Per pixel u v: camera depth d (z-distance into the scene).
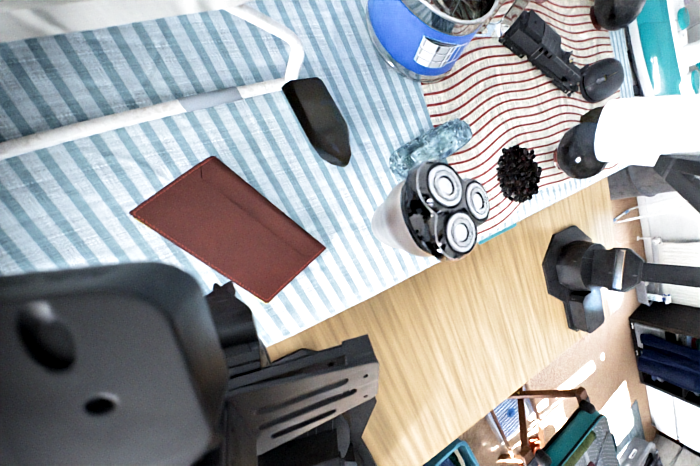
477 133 0.331
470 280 0.537
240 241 0.207
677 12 0.479
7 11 0.090
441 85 0.298
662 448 2.733
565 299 0.695
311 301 0.249
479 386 0.575
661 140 0.161
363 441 0.442
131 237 0.181
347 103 0.250
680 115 0.151
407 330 0.473
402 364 0.473
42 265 0.159
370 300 0.433
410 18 0.205
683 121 0.151
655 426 2.761
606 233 0.787
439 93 0.298
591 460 1.233
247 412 0.110
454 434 0.550
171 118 0.187
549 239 0.653
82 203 0.167
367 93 0.259
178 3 0.121
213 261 0.199
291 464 0.284
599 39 0.444
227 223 0.202
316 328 0.393
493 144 0.345
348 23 0.243
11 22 0.093
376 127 0.266
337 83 0.244
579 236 0.703
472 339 0.553
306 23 0.225
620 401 2.368
